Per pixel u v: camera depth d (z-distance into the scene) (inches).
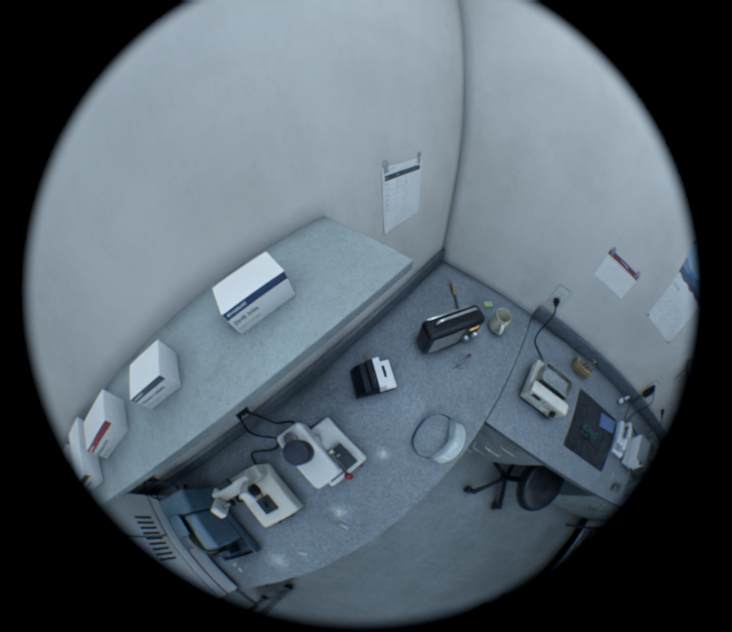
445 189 28.09
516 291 31.85
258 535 10.52
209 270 10.67
